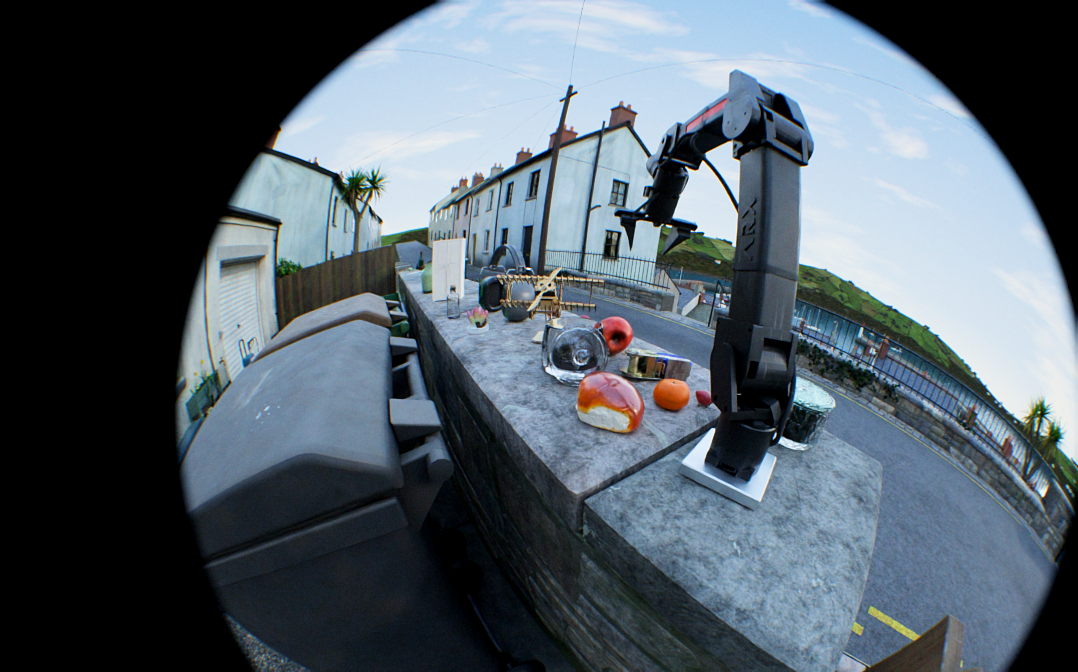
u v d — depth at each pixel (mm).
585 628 511
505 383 435
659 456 364
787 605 180
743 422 270
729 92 163
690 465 299
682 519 258
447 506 1270
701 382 538
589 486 289
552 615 683
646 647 330
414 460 231
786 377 262
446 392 811
